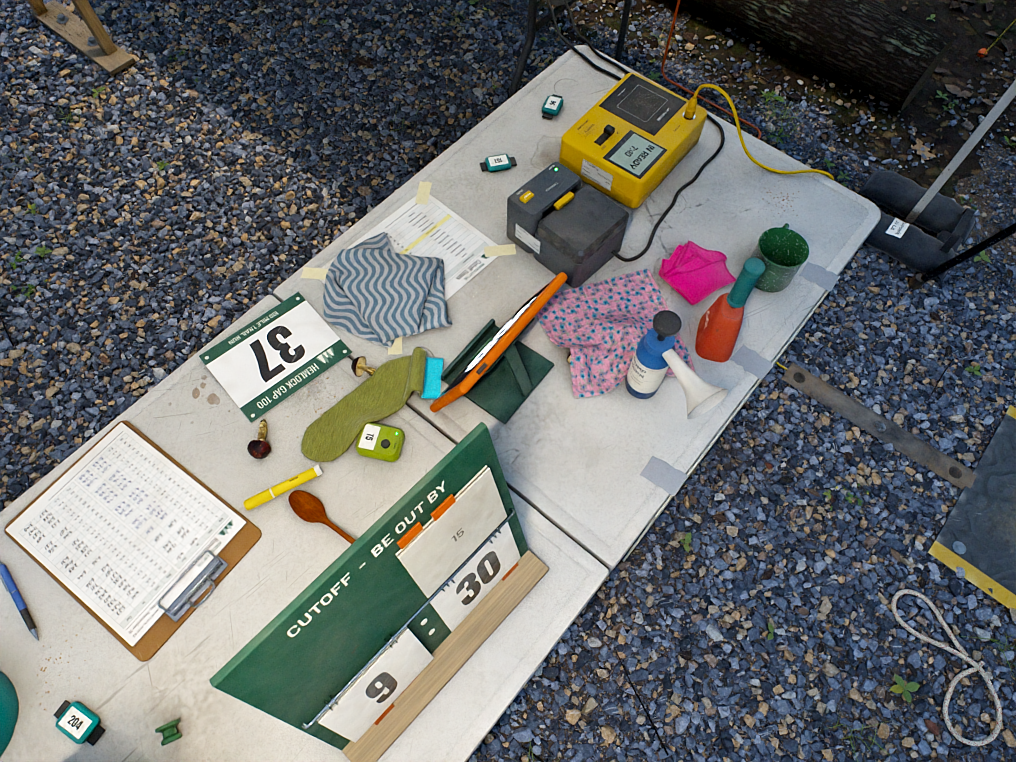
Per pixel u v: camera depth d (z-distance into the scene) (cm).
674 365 100.5
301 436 110.2
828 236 131.0
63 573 99.1
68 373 198.2
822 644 166.8
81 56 260.1
